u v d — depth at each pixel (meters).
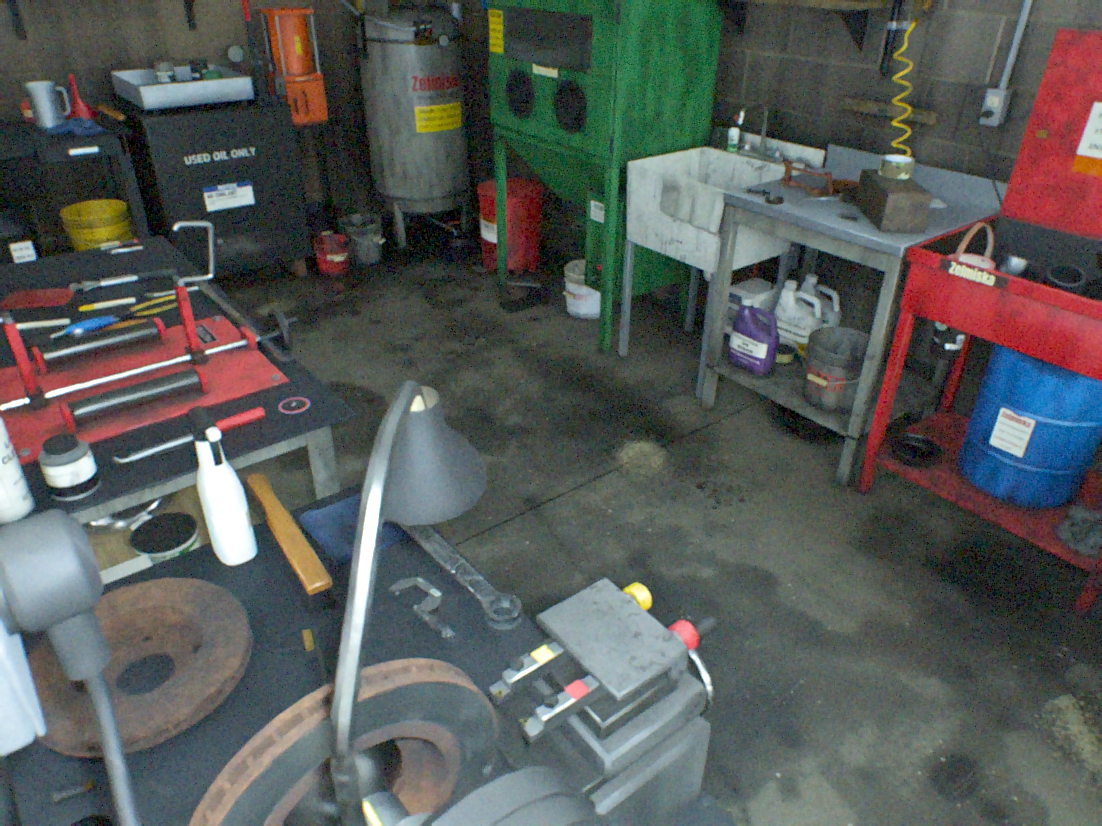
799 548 2.572
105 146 3.681
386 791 0.715
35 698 0.424
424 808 0.783
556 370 3.594
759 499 2.792
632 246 3.451
